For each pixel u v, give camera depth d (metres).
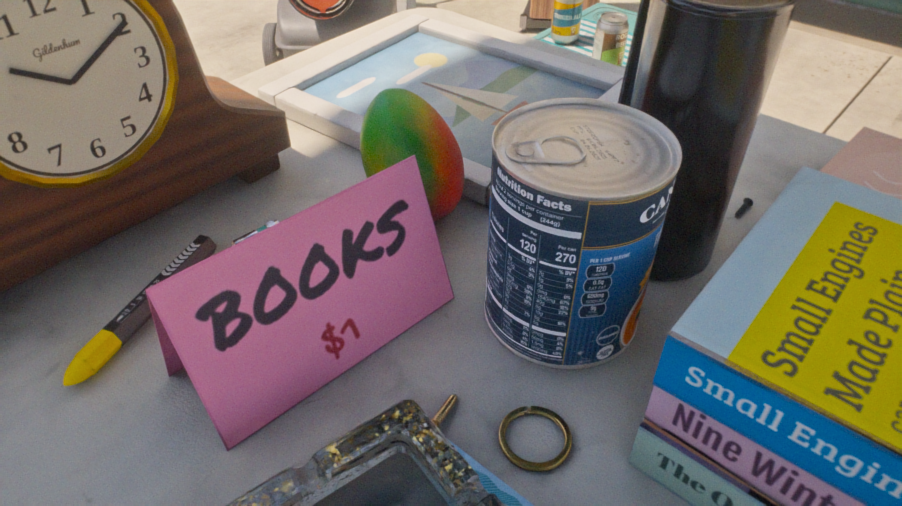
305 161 0.508
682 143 0.343
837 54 2.350
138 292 0.400
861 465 0.223
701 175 0.353
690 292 0.396
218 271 0.297
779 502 0.261
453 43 0.646
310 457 0.314
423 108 0.407
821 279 0.273
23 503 0.298
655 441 0.289
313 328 0.334
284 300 0.321
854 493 0.231
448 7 2.719
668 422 0.284
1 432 0.326
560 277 0.311
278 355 0.324
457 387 0.344
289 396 0.332
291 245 0.318
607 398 0.338
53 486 0.304
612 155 0.310
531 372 0.351
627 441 0.319
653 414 0.288
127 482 0.305
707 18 0.301
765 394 0.235
